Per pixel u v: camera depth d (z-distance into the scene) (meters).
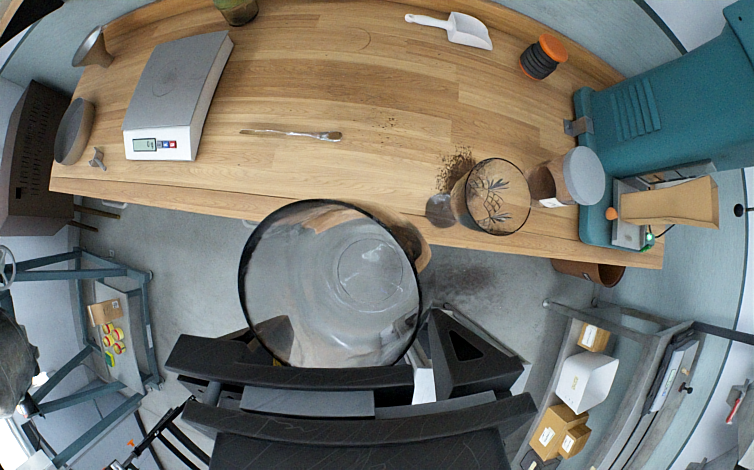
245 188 0.389
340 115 0.406
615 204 0.400
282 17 0.393
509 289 1.225
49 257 0.527
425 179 0.421
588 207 0.417
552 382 0.998
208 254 1.065
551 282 1.257
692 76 0.147
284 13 0.393
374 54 0.413
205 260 1.062
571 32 0.376
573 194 0.312
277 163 0.395
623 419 0.487
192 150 0.357
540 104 0.451
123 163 0.353
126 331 0.757
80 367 0.743
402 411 0.061
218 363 0.063
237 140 0.387
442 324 0.112
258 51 0.388
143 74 0.305
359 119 0.410
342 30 0.407
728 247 0.406
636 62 0.347
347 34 0.408
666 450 0.358
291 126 0.397
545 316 1.254
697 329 0.485
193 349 0.066
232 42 0.381
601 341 0.890
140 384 0.753
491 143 0.435
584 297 1.291
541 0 0.323
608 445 0.485
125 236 0.993
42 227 0.440
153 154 0.344
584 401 0.864
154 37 0.351
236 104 0.385
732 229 0.386
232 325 1.074
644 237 0.406
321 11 0.402
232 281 1.078
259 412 0.054
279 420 0.050
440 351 0.102
